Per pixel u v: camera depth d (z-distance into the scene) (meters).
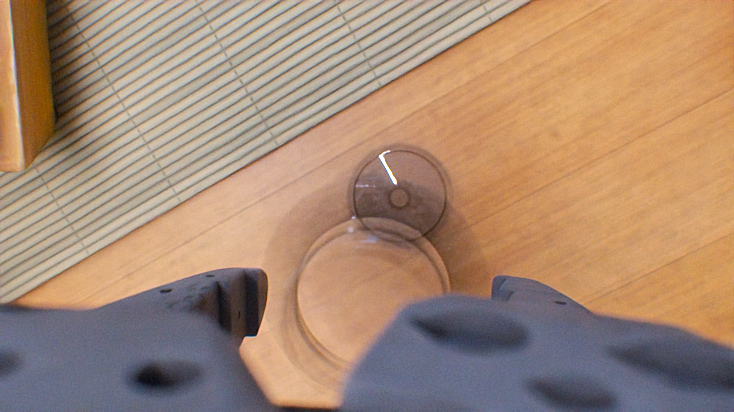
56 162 0.212
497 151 0.200
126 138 0.209
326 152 0.206
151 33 0.202
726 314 0.201
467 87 0.198
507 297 0.089
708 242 0.198
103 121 0.208
